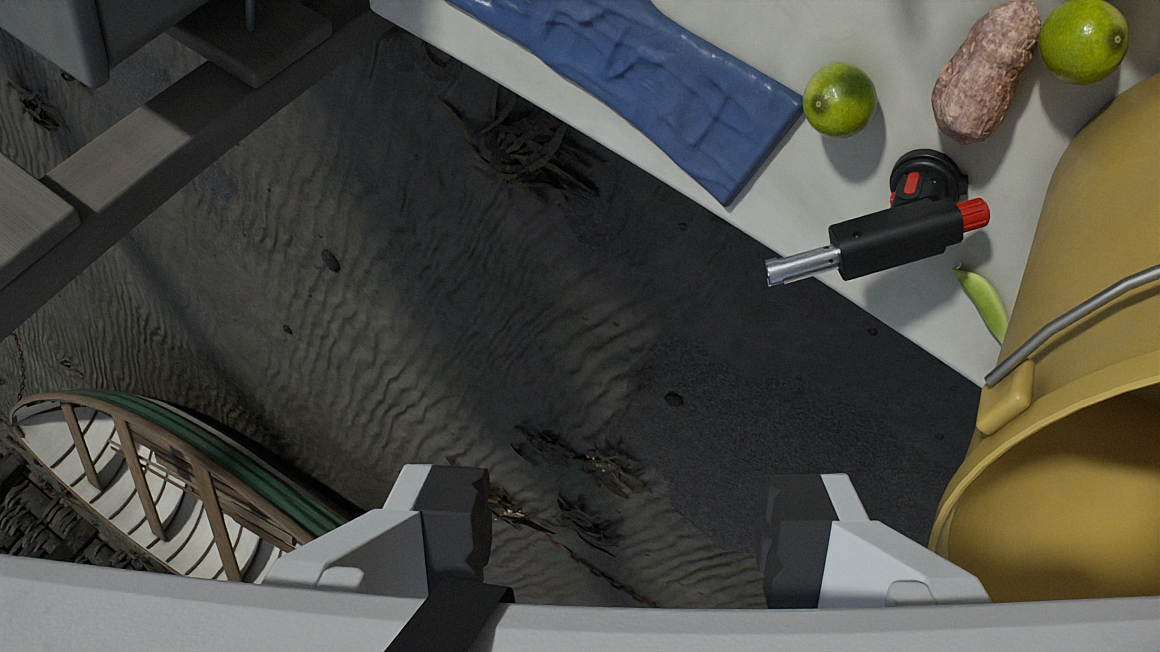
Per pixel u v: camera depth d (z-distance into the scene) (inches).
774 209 21.23
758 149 19.82
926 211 16.57
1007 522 14.56
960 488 10.60
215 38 23.96
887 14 16.22
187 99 23.19
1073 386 8.95
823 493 4.94
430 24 22.58
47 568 3.51
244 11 25.00
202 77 23.85
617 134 22.12
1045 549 14.88
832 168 19.50
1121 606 3.24
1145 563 14.88
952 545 12.63
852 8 16.52
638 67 20.04
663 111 20.43
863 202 19.70
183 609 3.27
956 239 16.69
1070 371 9.50
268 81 24.54
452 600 3.39
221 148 24.05
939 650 3.05
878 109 17.82
